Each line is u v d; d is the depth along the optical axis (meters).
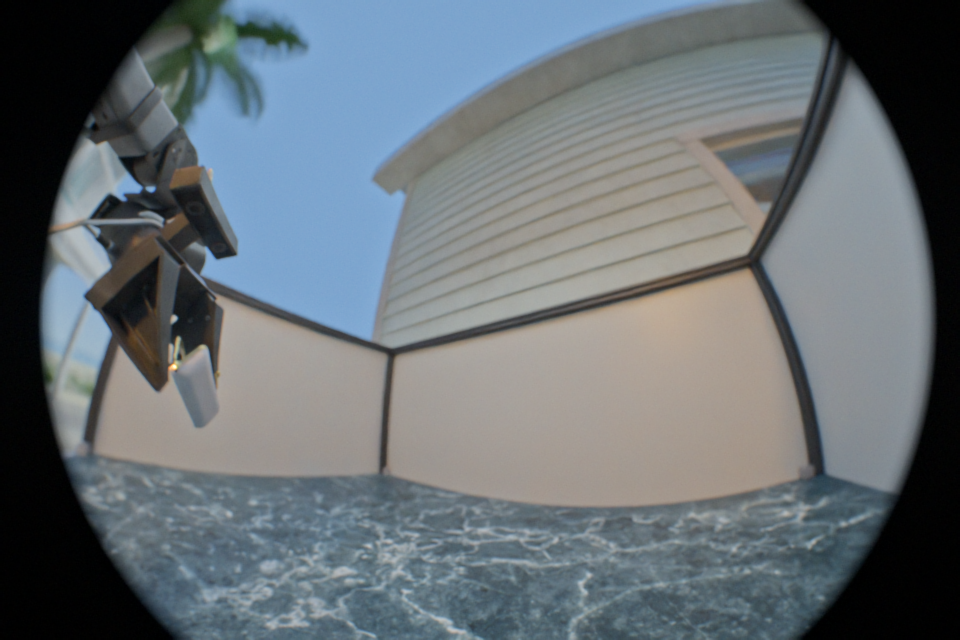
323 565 0.221
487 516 0.503
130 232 0.081
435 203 1.613
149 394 0.306
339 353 0.926
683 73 0.832
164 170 0.098
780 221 0.307
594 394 0.621
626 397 0.571
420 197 1.805
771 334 0.395
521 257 1.006
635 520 0.374
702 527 0.263
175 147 0.100
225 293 0.552
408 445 0.912
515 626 0.150
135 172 0.081
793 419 0.304
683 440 0.453
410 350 1.090
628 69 1.098
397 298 1.438
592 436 0.582
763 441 0.335
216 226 0.152
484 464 0.715
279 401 0.664
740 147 0.630
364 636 0.116
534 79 1.267
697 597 0.124
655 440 0.491
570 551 0.307
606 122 1.023
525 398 0.728
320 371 0.833
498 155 1.431
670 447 0.464
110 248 0.065
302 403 0.735
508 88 1.339
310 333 0.832
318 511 0.406
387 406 1.042
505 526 0.440
